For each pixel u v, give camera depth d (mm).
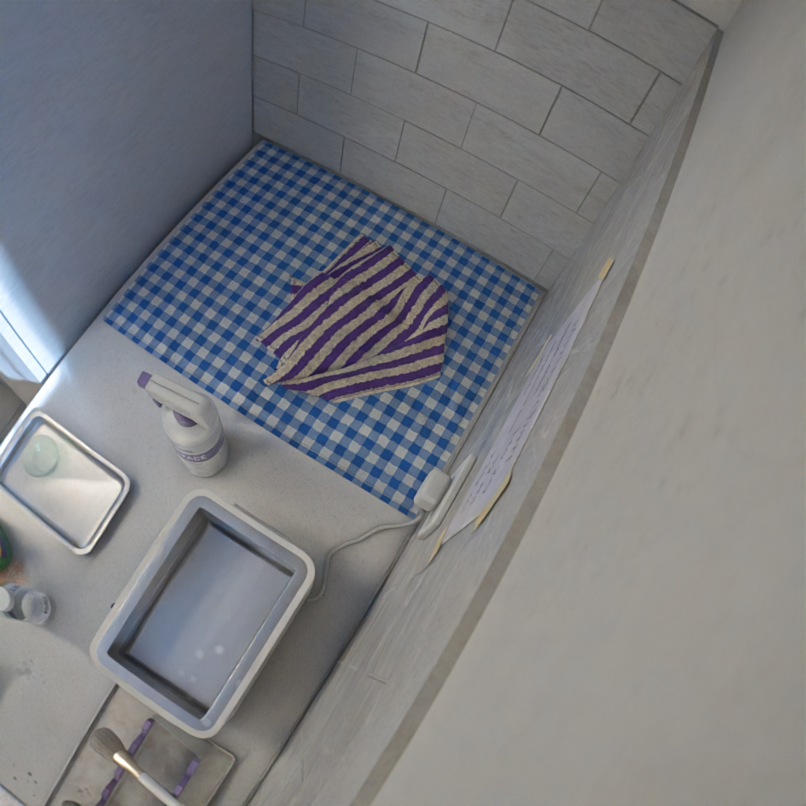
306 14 817
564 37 664
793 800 56
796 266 147
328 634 827
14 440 823
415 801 194
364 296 990
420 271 1058
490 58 748
